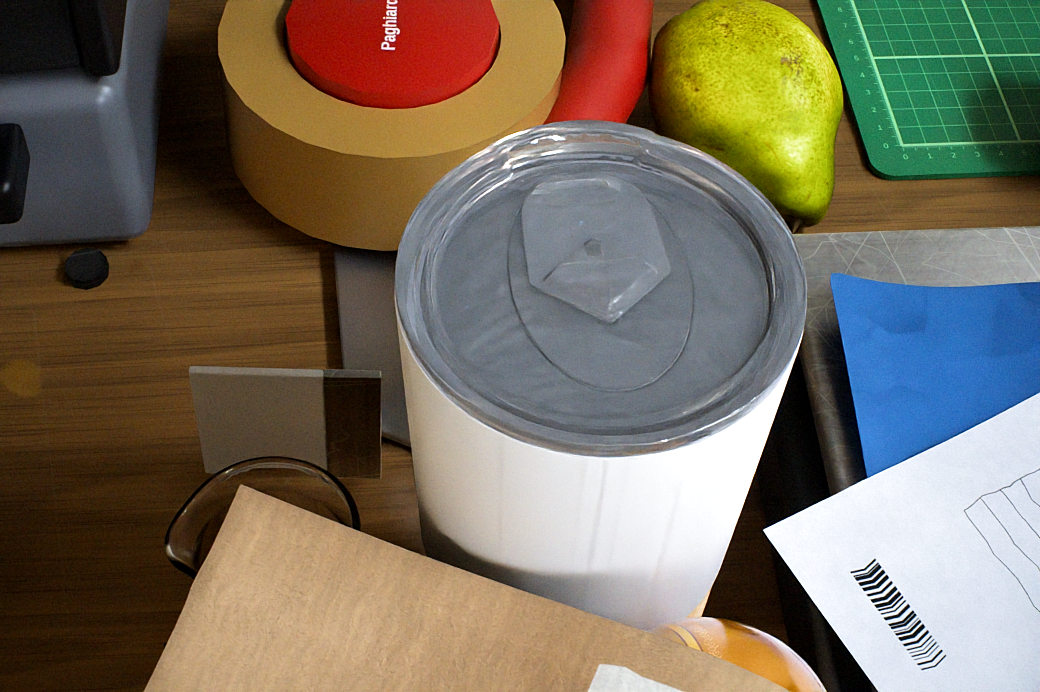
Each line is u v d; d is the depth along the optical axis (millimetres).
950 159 629
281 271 591
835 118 594
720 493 359
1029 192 625
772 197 590
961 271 521
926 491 467
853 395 480
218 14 671
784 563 498
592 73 587
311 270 591
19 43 511
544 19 588
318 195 564
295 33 567
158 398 557
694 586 399
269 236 600
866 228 611
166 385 560
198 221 604
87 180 556
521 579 379
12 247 595
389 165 545
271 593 384
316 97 557
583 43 601
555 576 373
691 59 587
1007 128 640
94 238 582
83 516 528
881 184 624
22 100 526
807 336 504
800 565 447
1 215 522
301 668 377
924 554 454
